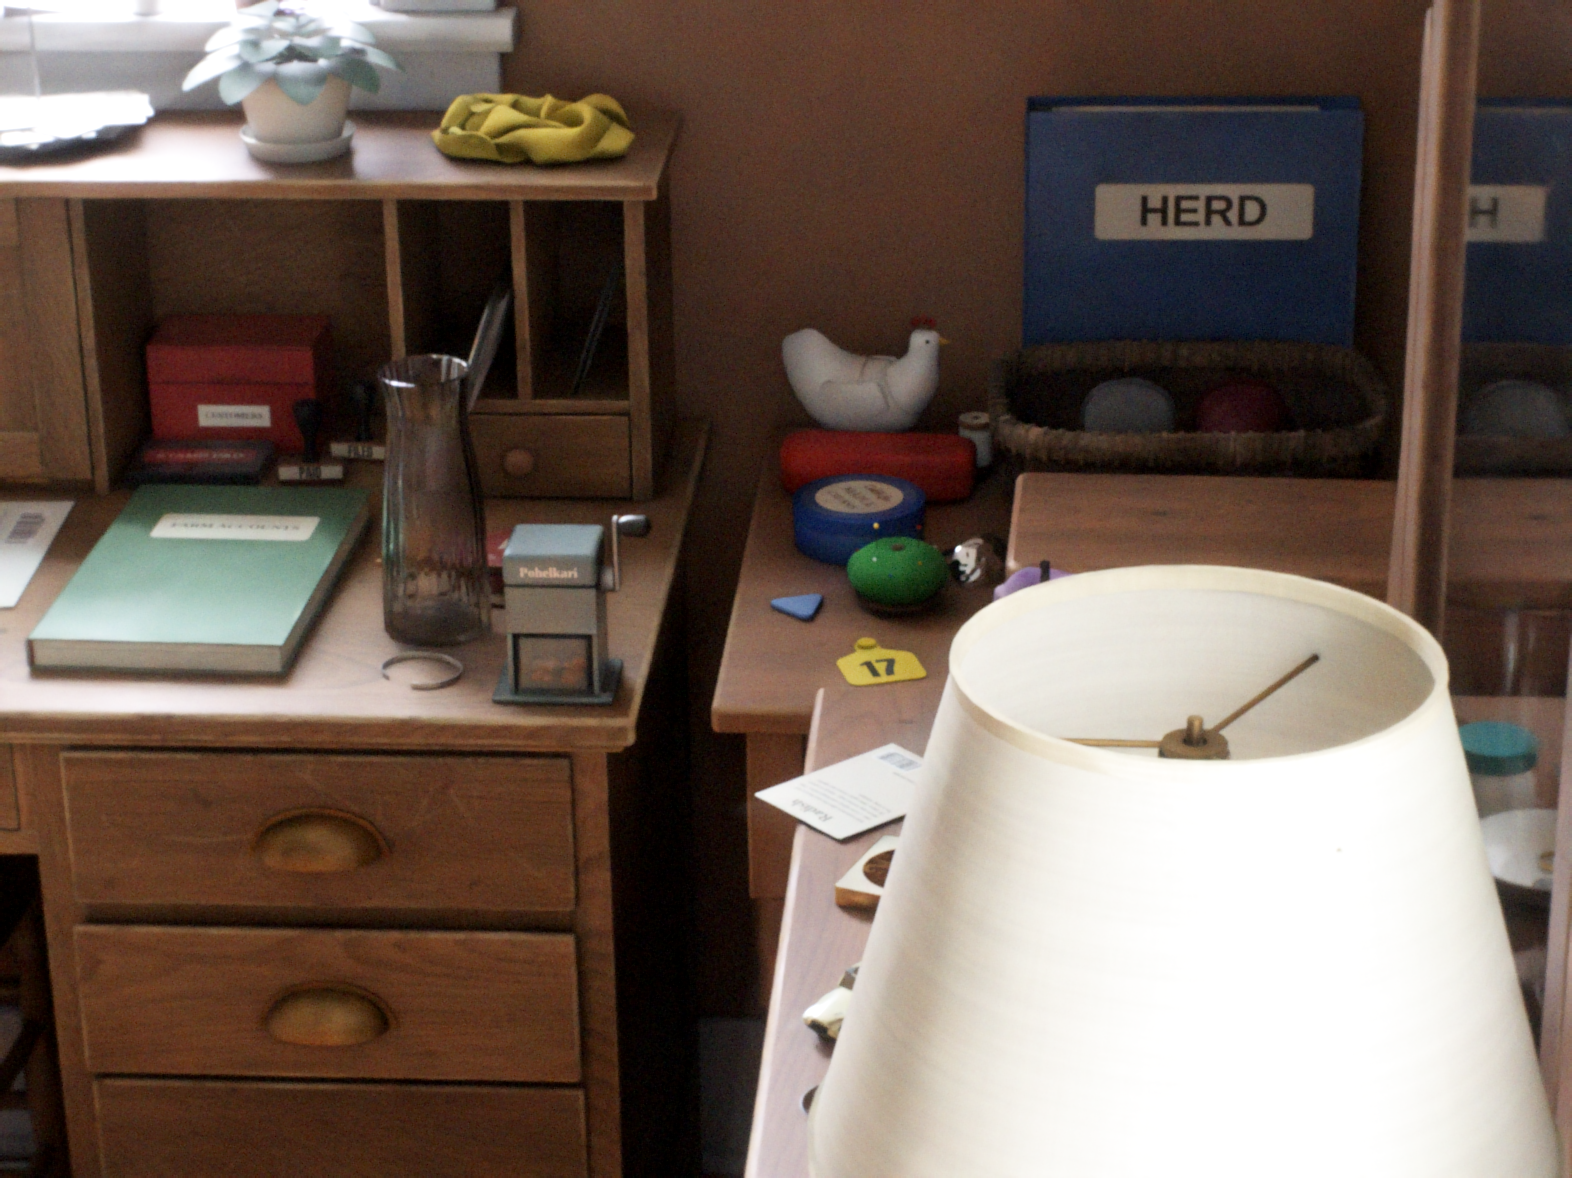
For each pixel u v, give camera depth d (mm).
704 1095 3367
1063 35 2976
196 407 3018
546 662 2583
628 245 2834
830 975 2081
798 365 2998
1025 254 2944
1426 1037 1235
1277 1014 1210
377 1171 2714
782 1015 2039
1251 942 1206
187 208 3048
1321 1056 1215
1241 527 2590
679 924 3201
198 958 2640
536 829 2594
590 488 2917
